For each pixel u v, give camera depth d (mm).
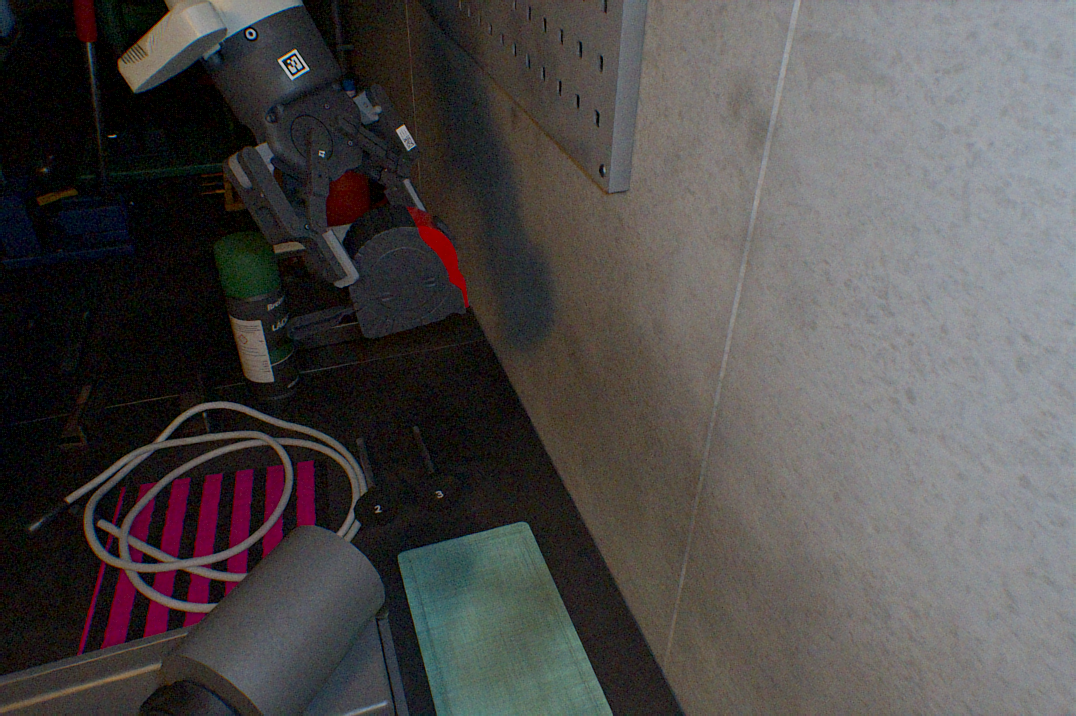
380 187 1483
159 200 1415
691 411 539
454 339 1076
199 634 481
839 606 417
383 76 1544
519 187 823
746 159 423
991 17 272
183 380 991
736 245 447
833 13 343
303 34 488
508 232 894
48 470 858
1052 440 279
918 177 314
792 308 408
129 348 1045
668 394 568
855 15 331
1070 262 261
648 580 675
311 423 928
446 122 1093
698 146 467
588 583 747
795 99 376
